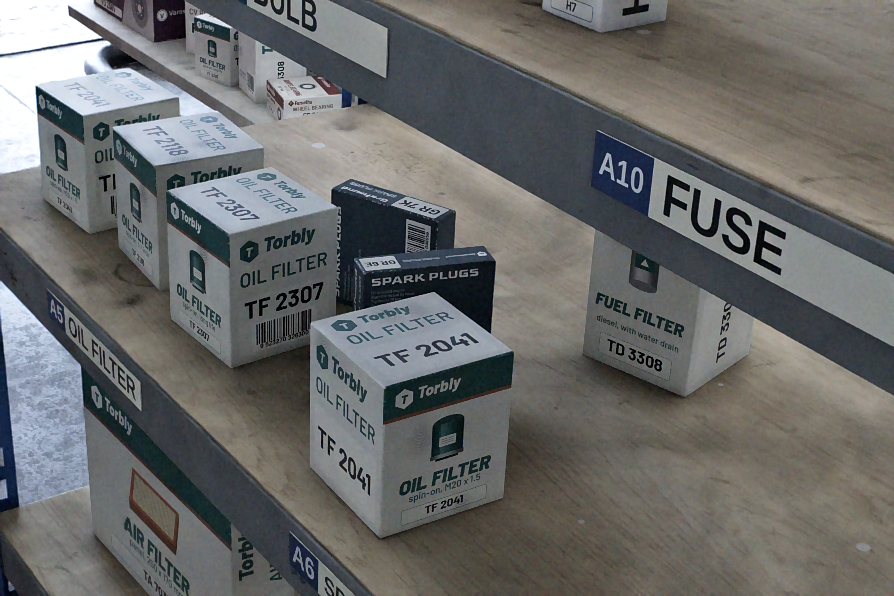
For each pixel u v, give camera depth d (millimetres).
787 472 995
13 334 2923
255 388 1060
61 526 1508
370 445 892
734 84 631
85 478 2500
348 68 750
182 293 1116
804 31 705
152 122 1218
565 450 1007
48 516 1522
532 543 913
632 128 587
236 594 1268
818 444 1027
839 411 1068
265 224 1053
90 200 1259
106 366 1129
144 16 2822
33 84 4192
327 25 755
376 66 726
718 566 900
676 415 1053
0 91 4131
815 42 690
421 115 706
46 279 1201
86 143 1237
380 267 1020
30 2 4866
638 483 976
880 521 949
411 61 703
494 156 666
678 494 966
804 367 1123
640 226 597
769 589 882
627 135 591
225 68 2607
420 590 867
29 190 1348
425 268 1023
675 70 644
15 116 3967
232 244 1041
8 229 1273
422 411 884
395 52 712
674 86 625
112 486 1426
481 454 926
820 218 518
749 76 642
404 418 879
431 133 703
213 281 1071
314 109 2447
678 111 598
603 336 1105
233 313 1064
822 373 1116
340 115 1553
